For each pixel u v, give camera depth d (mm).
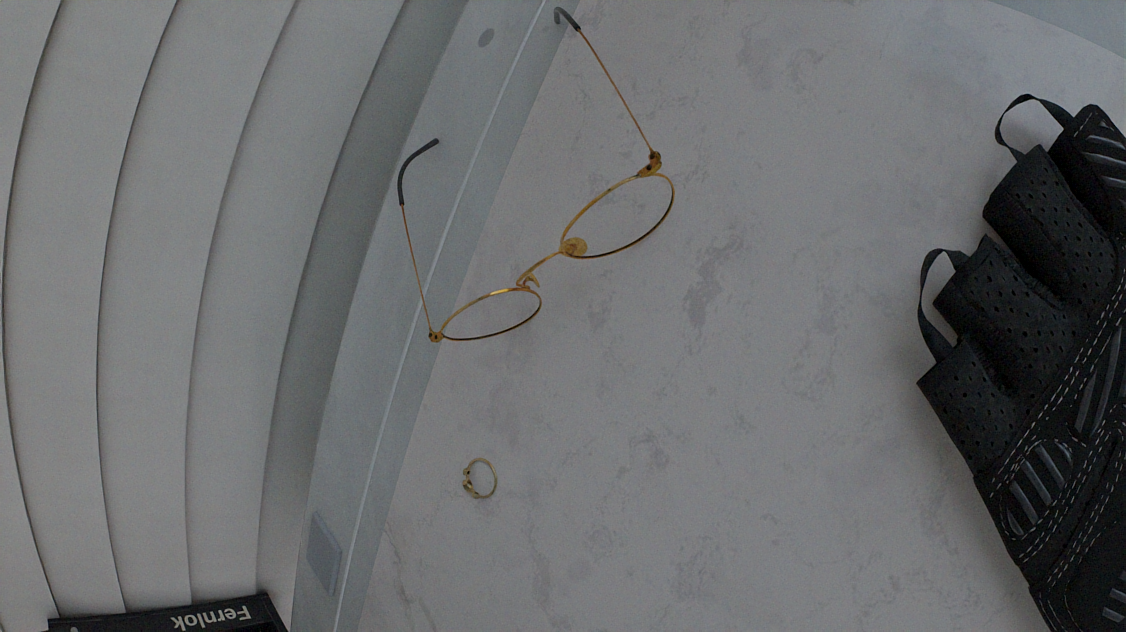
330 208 445
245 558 507
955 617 102
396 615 268
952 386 106
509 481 217
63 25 183
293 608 378
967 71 111
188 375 384
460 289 246
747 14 162
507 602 213
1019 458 90
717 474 161
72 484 306
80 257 268
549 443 205
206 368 404
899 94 127
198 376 401
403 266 280
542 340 211
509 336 223
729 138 166
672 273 177
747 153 162
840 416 137
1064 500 77
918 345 123
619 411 186
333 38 362
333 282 479
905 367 126
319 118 389
